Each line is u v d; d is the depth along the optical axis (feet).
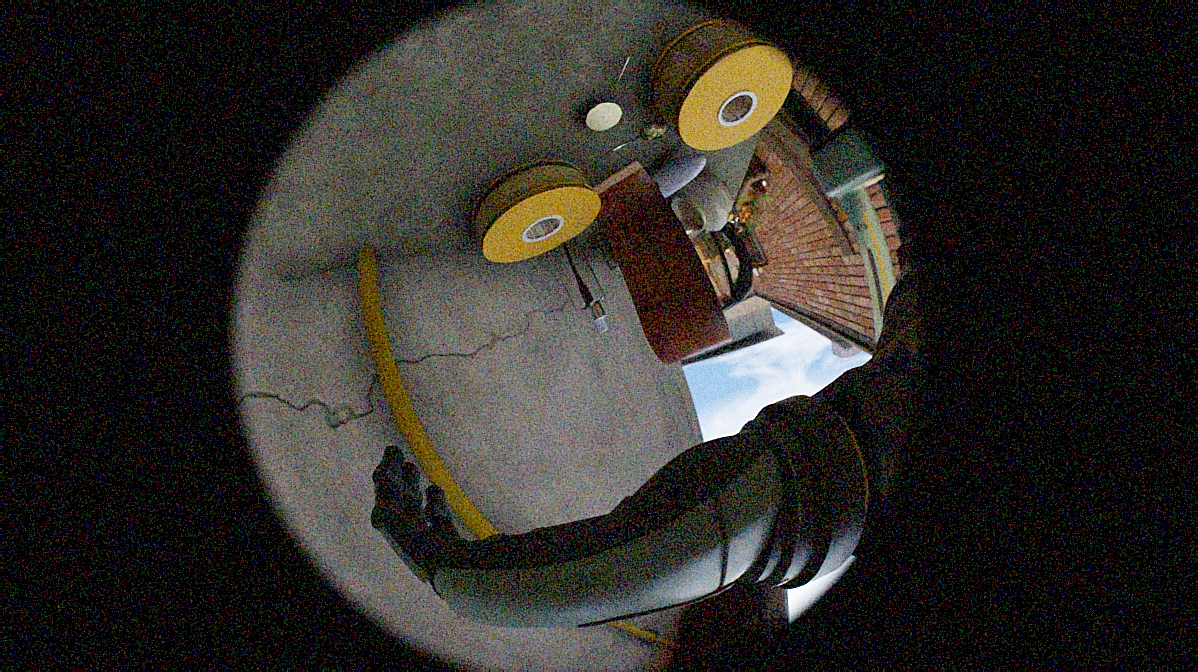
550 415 0.958
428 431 0.533
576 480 0.911
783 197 3.484
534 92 0.264
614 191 0.818
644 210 0.844
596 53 0.180
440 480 0.418
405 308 0.594
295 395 0.198
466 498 0.454
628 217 0.891
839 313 2.801
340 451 0.269
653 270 0.849
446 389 0.640
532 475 0.758
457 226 0.657
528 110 0.316
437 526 0.239
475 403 0.709
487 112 0.274
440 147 0.303
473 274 0.883
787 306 7.163
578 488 0.897
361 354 0.424
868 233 0.431
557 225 0.781
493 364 0.829
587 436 1.086
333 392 0.311
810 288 4.246
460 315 0.777
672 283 0.805
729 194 0.784
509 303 1.001
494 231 0.601
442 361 0.662
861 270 1.519
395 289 0.573
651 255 0.849
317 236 0.221
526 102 0.288
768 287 9.310
